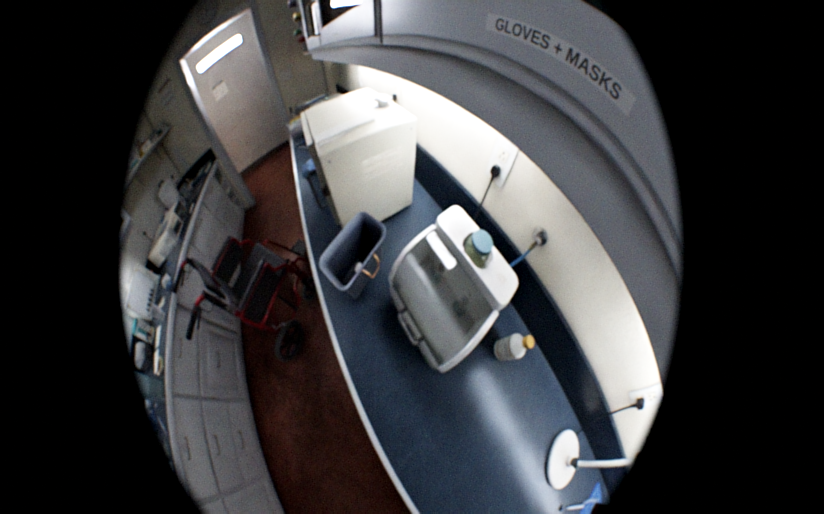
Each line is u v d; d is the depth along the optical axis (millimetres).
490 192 462
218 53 913
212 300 467
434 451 328
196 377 460
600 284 216
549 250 338
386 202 607
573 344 300
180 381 325
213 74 1052
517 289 468
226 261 825
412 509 250
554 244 319
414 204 723
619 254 58
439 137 562
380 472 802
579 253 258
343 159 397
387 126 412
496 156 388
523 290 445
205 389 494
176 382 293
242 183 1723
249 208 1972
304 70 1450
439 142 574
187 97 581
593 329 245
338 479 750
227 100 1484
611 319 193
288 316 1295
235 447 502
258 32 819
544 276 374
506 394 383
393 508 671
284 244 1657
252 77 1597
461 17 82
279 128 2489
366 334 476
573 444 240
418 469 306
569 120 68
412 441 343
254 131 2164
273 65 1174
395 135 442
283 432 850
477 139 424
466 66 120
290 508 555
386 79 672
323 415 963
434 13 97
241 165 2308
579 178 76
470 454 316
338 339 465
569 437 258
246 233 1742
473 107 138
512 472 269
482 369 424
